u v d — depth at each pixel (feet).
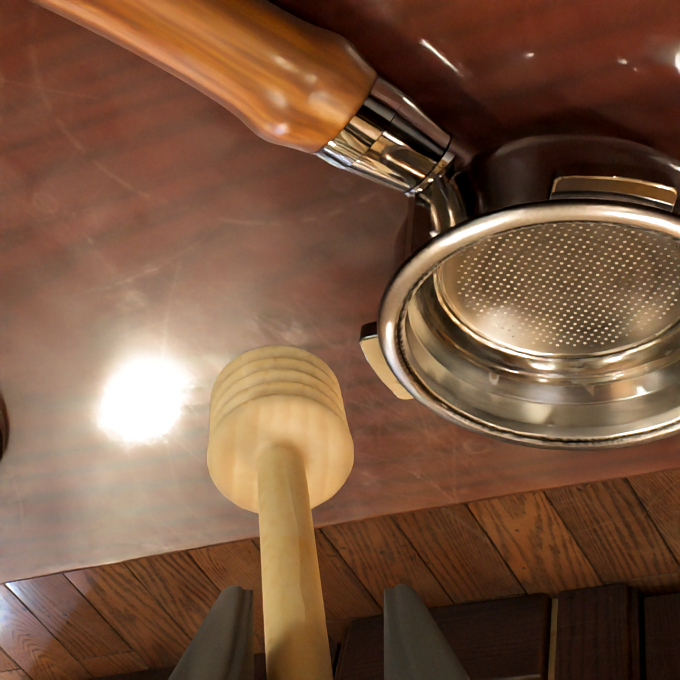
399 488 0.919
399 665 0.375
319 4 0.702
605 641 3.892
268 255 0.813
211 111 0.756
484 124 0.728
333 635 4.482
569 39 0.688
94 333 0.881
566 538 3.989
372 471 0.914
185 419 0.916
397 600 0.416
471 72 0.710
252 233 0.805
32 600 4.665
